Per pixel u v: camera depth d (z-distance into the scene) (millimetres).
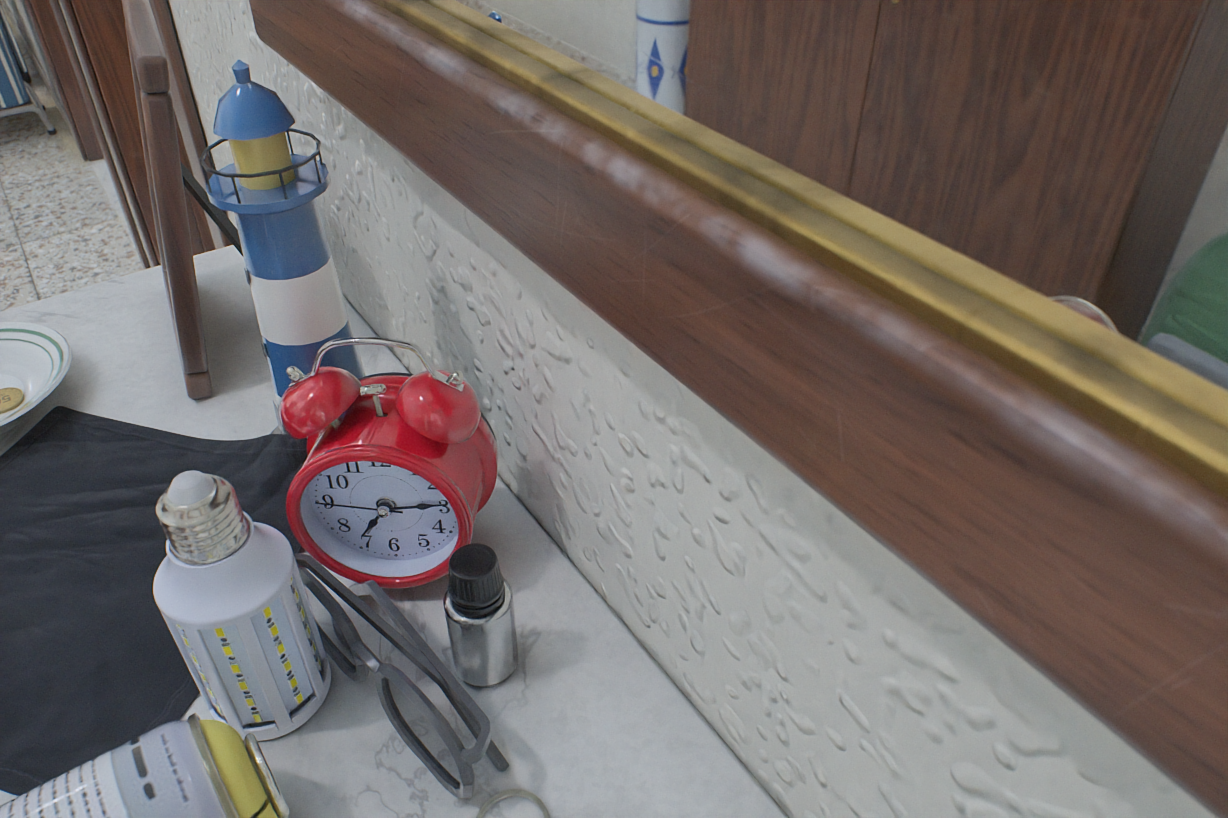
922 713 257
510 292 396
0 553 446
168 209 473
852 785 304
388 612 381
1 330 568
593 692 387
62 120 3030
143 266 2124
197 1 711
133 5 501
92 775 290
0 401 533
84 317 617
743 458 287
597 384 356
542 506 461
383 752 366
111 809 280
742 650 335
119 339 596
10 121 3031
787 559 287
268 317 419
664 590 373
